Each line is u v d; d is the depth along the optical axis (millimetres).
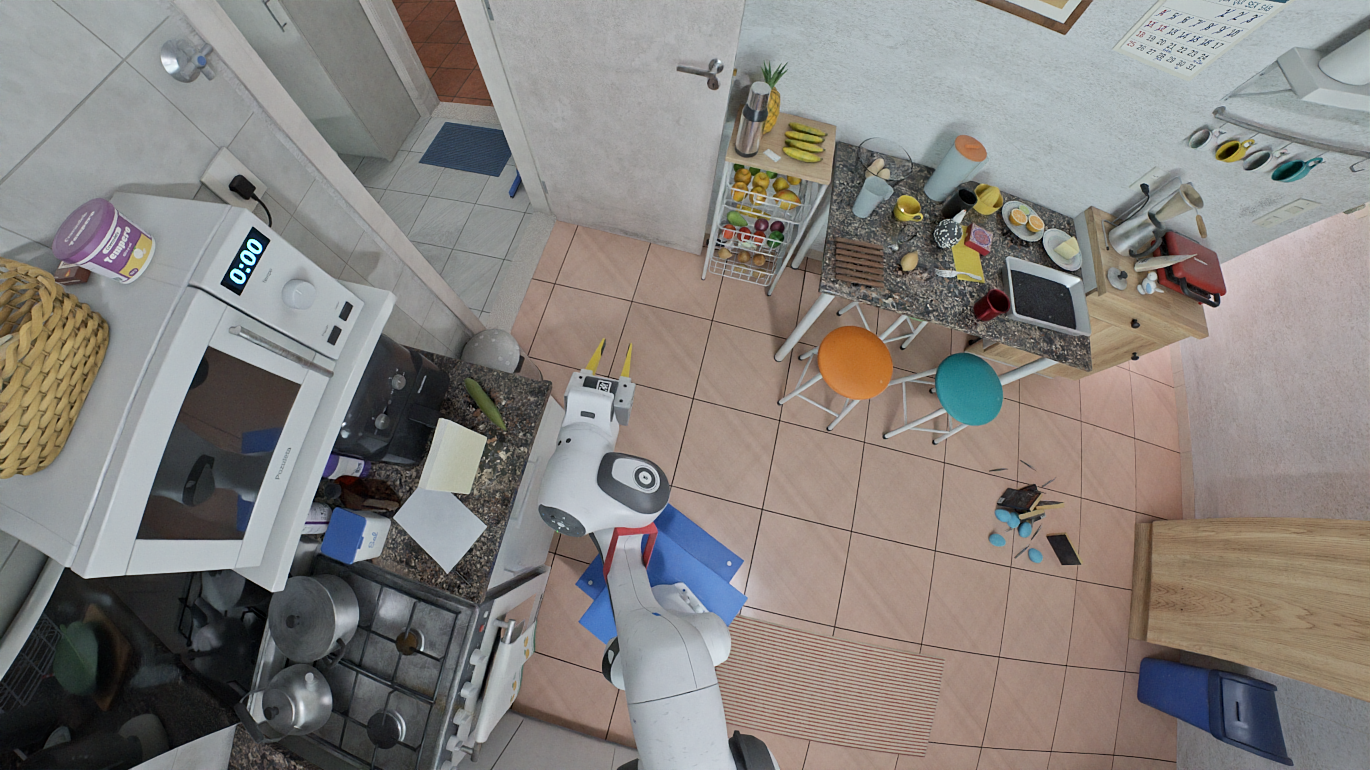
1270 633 1090
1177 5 724
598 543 630
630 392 671
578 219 2207
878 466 1906
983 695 1610
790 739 1587
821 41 1175
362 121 2104
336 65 1801
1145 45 815
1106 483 1866
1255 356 1577
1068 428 1950
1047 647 1655
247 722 671
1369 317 1248
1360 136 821
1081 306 1265
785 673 1659
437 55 2730
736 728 1603
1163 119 955
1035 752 1518
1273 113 831
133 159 458
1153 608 1523
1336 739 1115
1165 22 757
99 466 322
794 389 2010
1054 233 1371
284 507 575
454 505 989
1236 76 796
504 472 1012
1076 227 1413
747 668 1666
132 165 459
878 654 1668
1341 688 944
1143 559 1694
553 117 1581
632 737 1595
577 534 536
